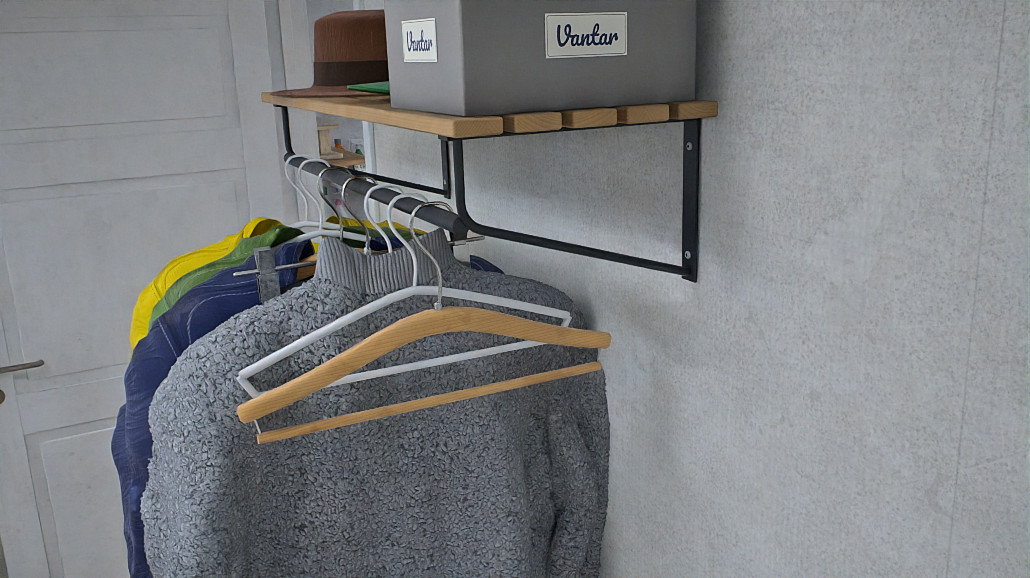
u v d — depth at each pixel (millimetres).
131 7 2495
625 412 1189
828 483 872
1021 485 688
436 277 1101
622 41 875
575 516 1251
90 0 2444
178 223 2679
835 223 816
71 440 2662
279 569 1089
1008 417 689
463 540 1153
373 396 1064
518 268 1412
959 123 690
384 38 1285
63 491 2681
